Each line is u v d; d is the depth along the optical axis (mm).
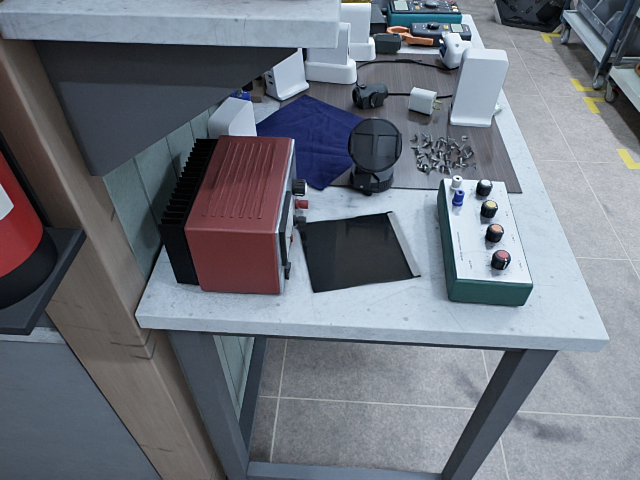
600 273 1653
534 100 2504
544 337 534
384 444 1234
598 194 1958
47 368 670
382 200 697
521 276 536
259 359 1195
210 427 819
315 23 302
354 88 931
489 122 831
